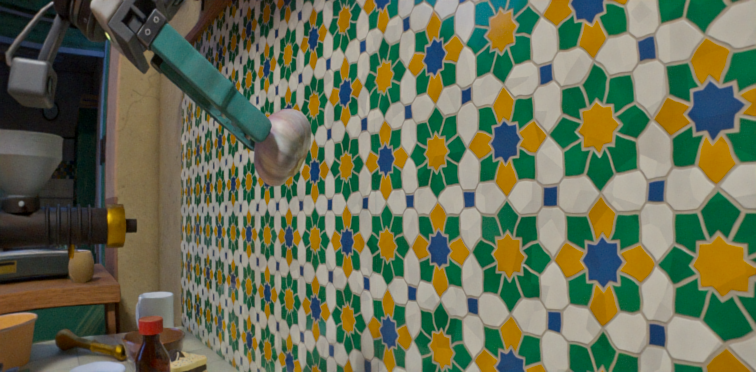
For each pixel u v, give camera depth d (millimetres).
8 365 771
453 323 410
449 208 417
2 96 6095
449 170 418
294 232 662
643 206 281
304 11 651
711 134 246
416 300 450
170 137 1340
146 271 1427
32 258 1067
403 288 466
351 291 541
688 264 255
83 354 862
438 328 425
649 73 278
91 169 5109
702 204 249
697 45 252
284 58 700
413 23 462
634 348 281
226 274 886
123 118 1403
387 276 487
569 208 324
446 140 422
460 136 408
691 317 252
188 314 1104
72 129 6710
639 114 284
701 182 250
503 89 372
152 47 299
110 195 1441
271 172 341
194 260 1065
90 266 1101
